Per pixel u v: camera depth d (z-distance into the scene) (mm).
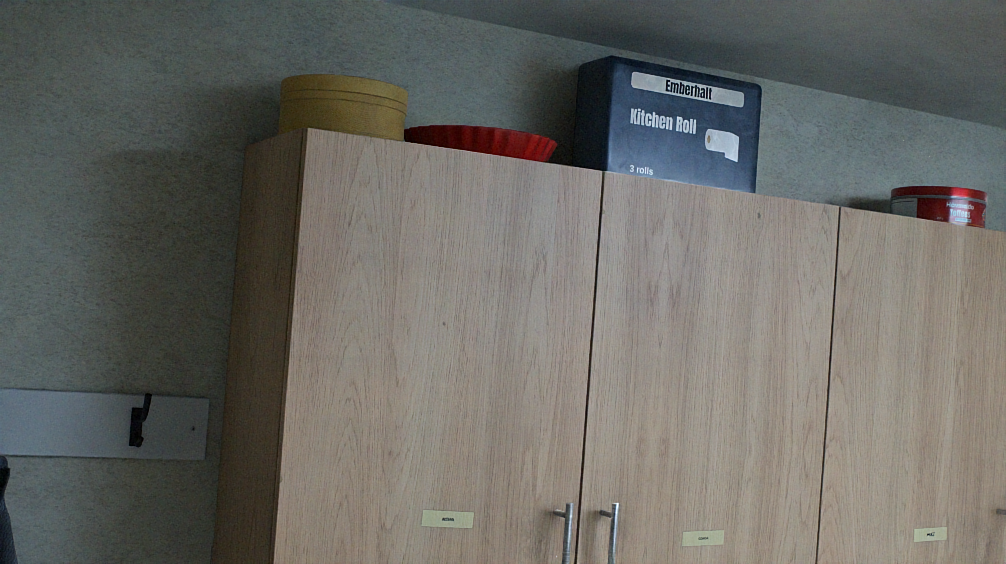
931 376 2421
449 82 2291
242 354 2028
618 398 2094
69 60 1987
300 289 1843
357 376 1884
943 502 2437
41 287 1970
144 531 2044
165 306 2059
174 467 2066
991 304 2496
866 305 2344
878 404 2358
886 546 2369
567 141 2405
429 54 2273
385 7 2234
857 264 2333
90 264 2004
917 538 2405
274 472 1847
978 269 2479
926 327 2414
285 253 1882
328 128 1952
